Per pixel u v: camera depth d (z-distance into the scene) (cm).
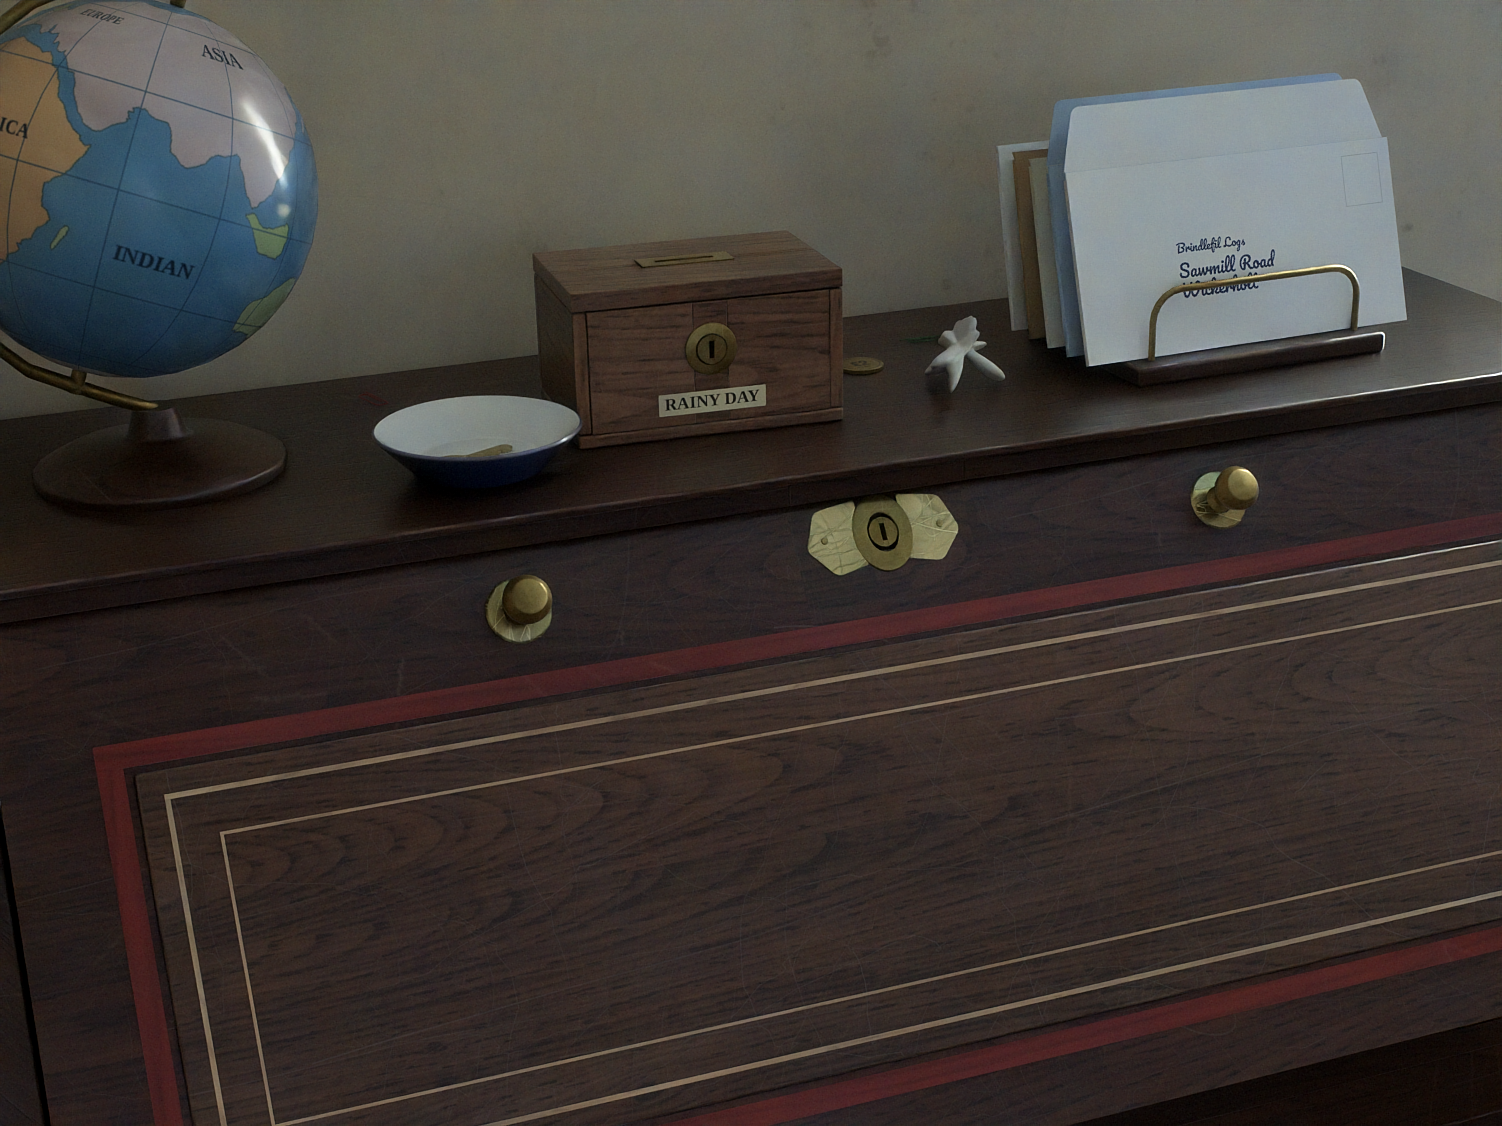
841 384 127.1
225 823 108.4
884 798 117.8
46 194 107.8
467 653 114.1
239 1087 105.4
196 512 116.2
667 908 113.1
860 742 118.2
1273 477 129.6
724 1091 111.5
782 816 116.0
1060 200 133.2
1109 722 122.4
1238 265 135.4
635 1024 111.2
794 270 124.6
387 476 120.7
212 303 112.4
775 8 142.9
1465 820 126.8
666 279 123.4
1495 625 130.7
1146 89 153.8
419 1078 107.7
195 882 107.3
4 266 109.9
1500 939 125.7
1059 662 122.6
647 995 111.7
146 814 107.5
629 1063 110.6
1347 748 126.0
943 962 116.3
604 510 116.1
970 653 121.2
